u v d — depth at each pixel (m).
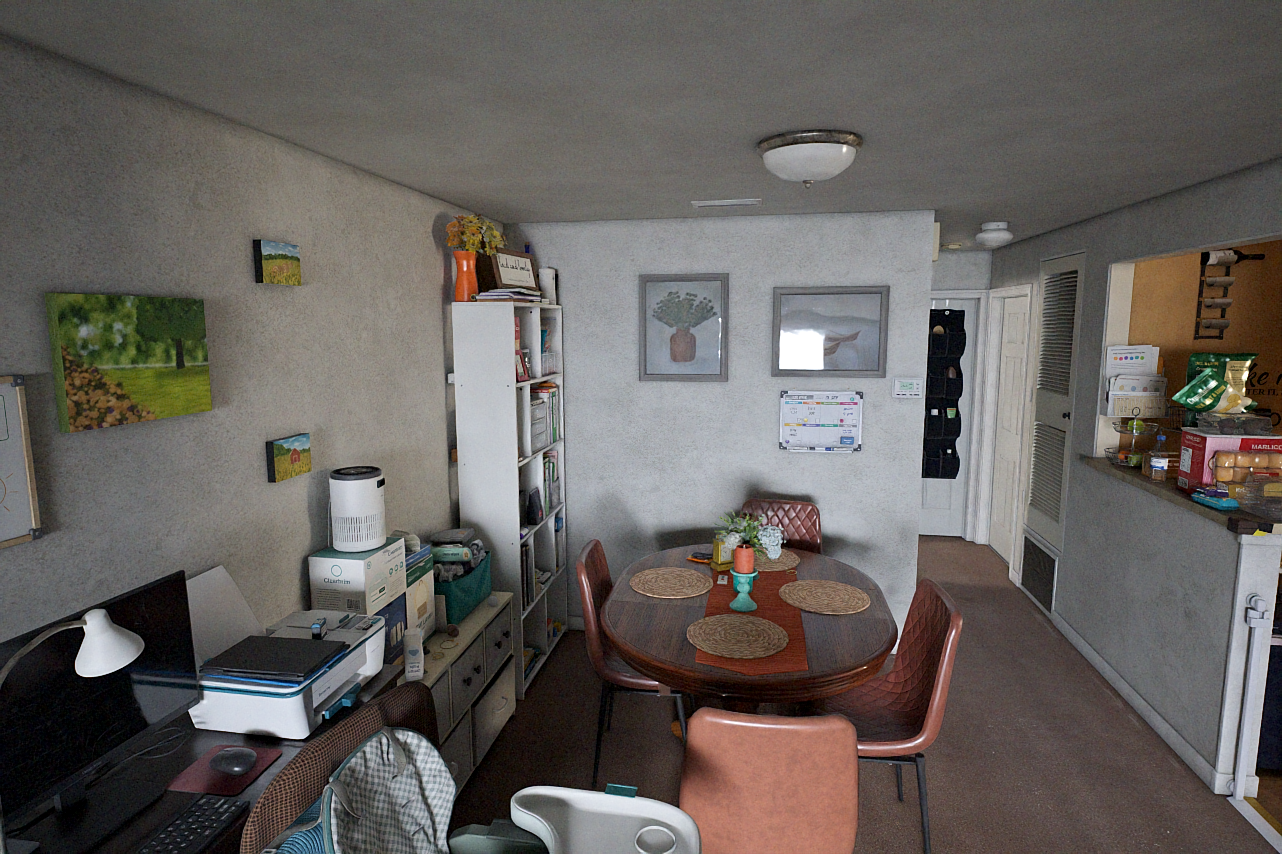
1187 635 3.031
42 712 1.327
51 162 1.512
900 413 3.844
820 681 2.220
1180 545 3.094
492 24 1.377
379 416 2.824
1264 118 2.047
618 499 4.198
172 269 1.826
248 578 2.118
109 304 1.620
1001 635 4.241
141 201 1.732
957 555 5.698
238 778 1.561
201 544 1.938
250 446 2.116
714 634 2.509
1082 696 3.546
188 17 1.339
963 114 1.992
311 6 1.295
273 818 1.391
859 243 3.769
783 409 3.946
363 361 2.704
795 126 2.104
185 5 1.289
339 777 1.264
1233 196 2.787
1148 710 3.300
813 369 3.879
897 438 3.864
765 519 3.789
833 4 1.299
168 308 1.781
